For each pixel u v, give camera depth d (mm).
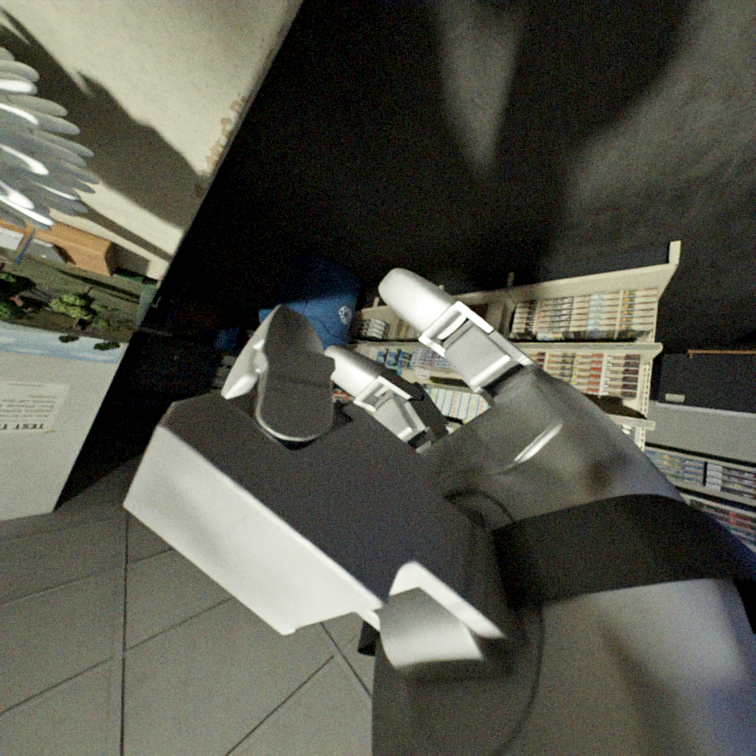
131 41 64
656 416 2560
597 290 1106
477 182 814
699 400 2053
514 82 547
